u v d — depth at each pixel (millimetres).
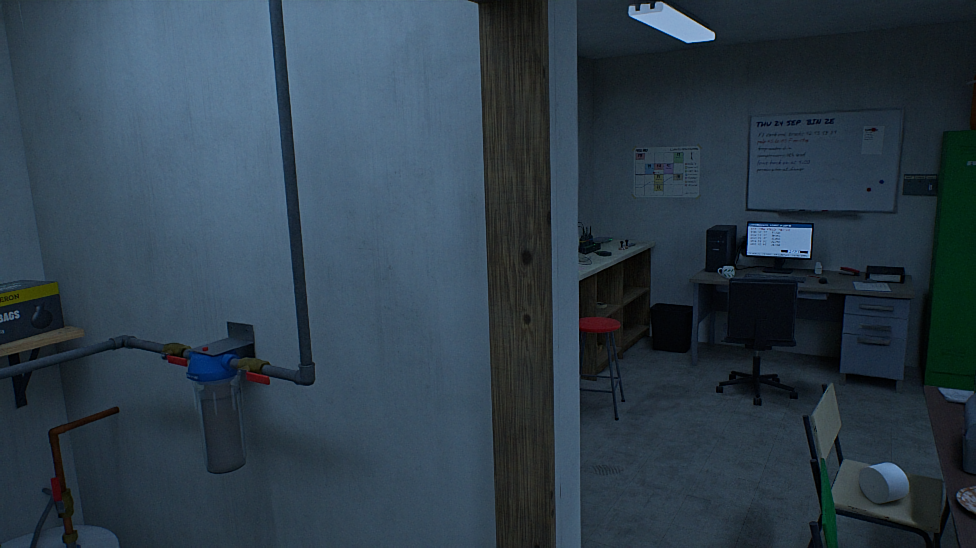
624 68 6003
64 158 2034
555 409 1271
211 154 1680
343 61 1410
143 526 2180
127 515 2221
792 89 5341
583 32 4686
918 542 2980
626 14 4089
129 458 2149
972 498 1951
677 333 5744
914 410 4410
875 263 5257
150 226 1868
